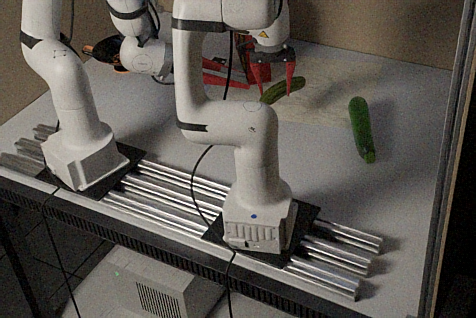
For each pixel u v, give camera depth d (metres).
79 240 2.647
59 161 1.411
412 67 1.769
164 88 1.785
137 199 1.411
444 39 1.702
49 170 1.460
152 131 1.642
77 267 2.540
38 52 1.348
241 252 1.266
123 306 2.070
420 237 1.311
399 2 1.703
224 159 1.538
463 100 0.833
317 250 1.265
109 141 1.439
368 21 1.779
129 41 1.413
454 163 0.898
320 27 1.865
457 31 1.673
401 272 1.248
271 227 1.213
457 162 0.893
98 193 1.426
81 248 2.613
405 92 1.686
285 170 1.493
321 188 1.439
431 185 1.421
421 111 1.621
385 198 1.401
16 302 2.435
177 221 1.351
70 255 2.590
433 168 1.461
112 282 2.160
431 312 1.096
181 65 1.116
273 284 1.252
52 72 1.315
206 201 1.390
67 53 1.326
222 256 1.310
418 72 1.749
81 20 1.861
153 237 1.369
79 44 1.879
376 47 1.813
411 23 1.721
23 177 1.543
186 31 1.099
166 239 1.361
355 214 1.371
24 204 1.524
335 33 1.852
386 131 1.572
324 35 1.874
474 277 2.065
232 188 1.294
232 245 1.263
